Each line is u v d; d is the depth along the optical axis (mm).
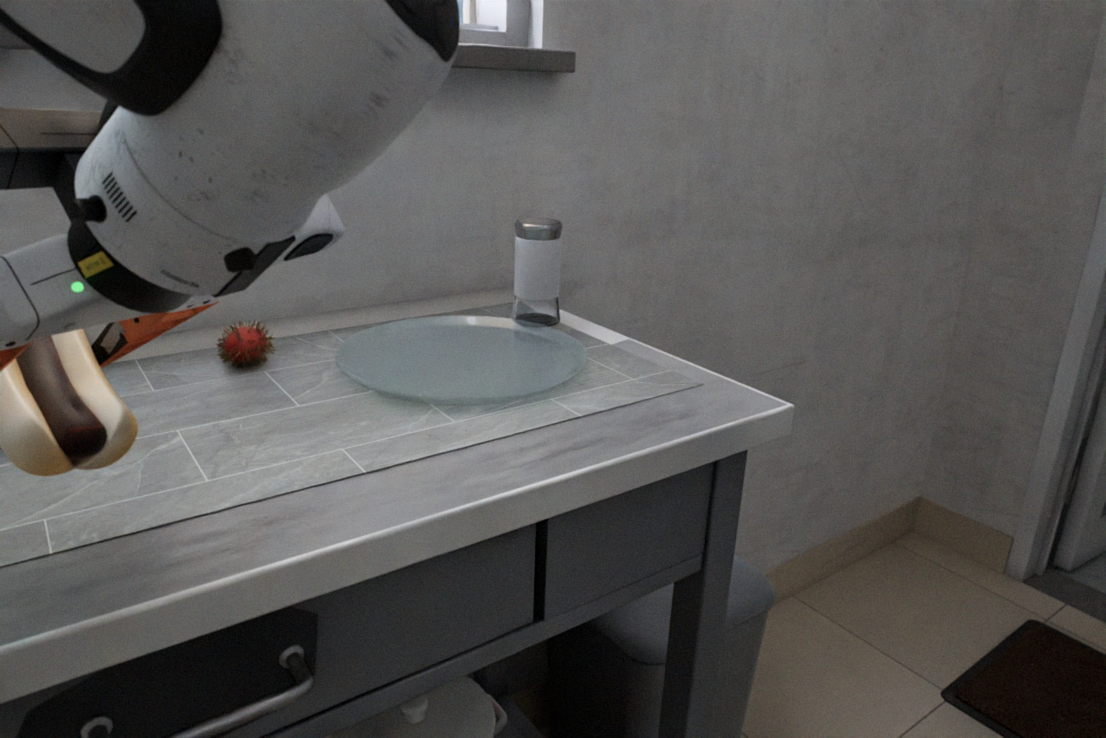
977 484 1879
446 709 911
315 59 268
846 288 1546
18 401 396
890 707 1436
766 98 1261
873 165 1485
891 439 1833
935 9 1463
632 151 1128
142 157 306
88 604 399
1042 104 1632
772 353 1462
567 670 1170
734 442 658
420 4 272
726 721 1176
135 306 370
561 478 552
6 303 345
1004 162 1712
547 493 546
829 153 1396
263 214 324
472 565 564
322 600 497
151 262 332
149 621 403
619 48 1064
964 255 1793
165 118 293
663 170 1174
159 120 295
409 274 974
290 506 500
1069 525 1846
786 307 1448
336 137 292
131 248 328
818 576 1795
